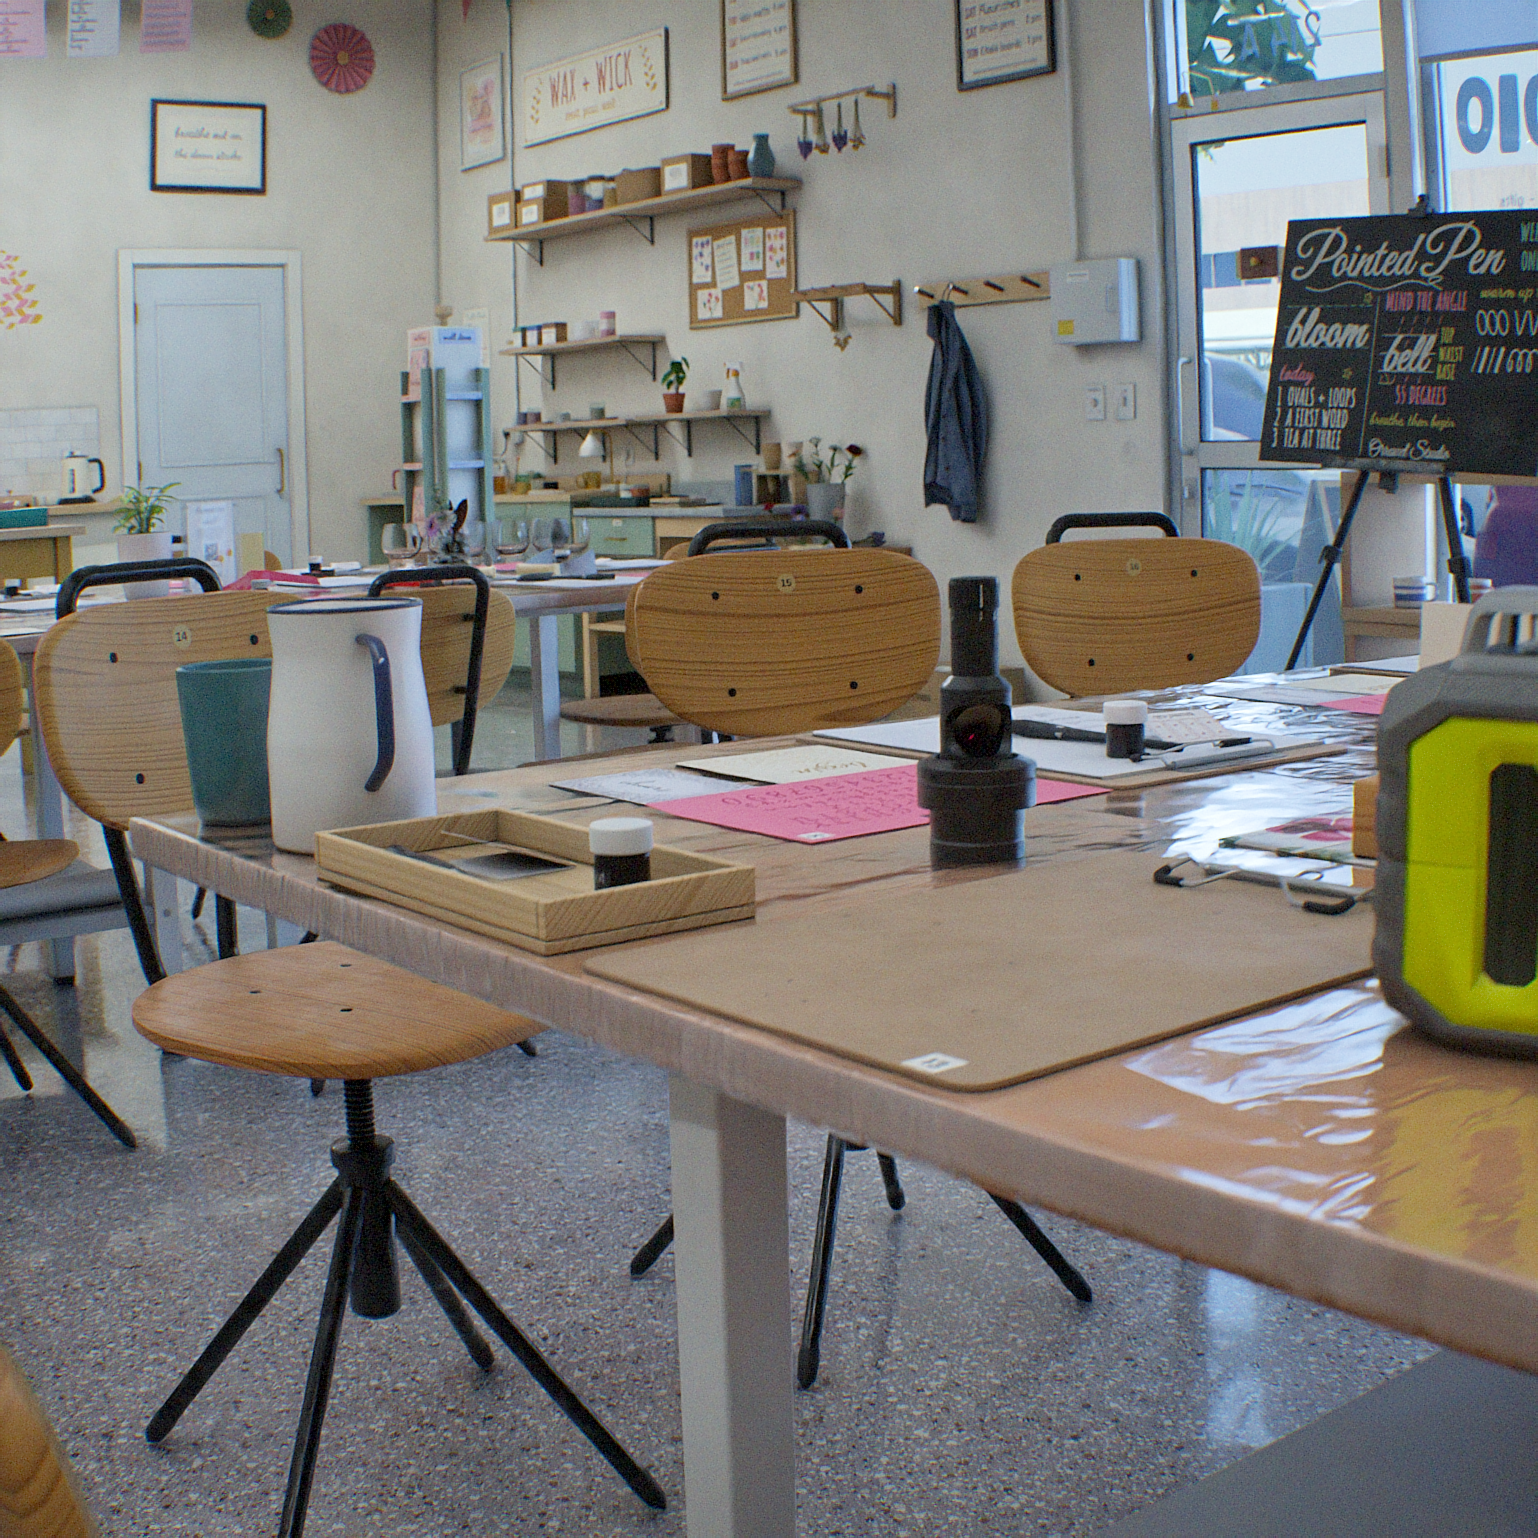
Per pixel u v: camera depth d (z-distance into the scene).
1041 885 0.992
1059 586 2.748
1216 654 2.820
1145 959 0.839
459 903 0.945
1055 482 7.043
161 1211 2.683
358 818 1.127
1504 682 0.674
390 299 10.175
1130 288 6.595
